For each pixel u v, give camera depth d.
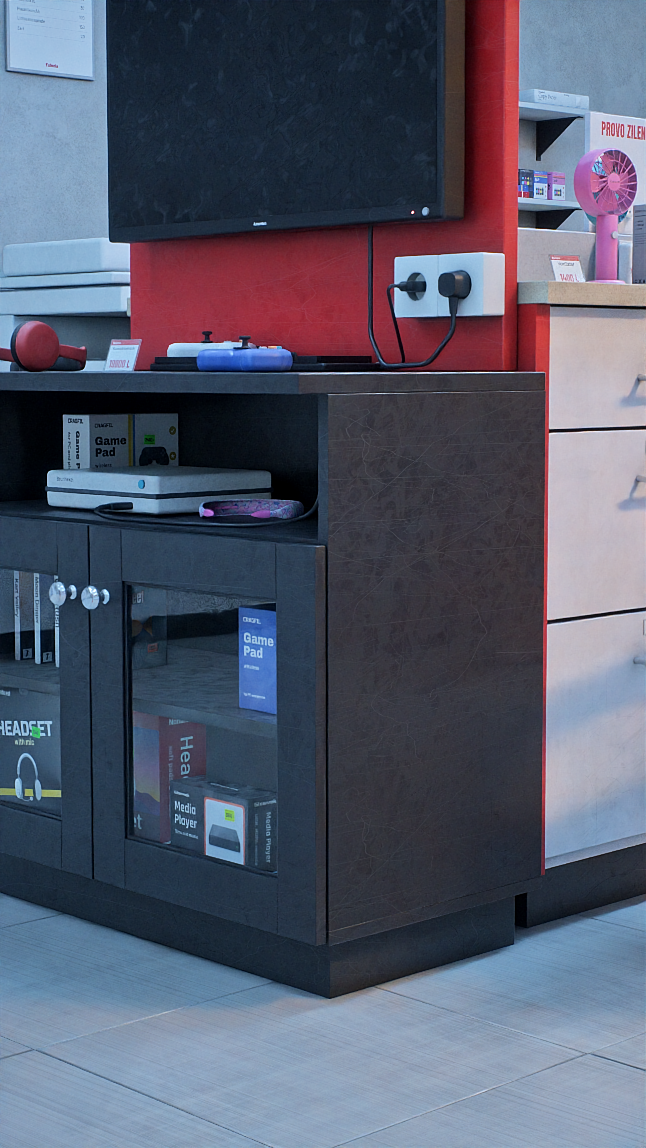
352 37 2.777
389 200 2.748
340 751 2.493
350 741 2.504
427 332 2.817
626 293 2.812
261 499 2.891
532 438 2.698
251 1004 2.534
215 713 2.661
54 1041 2.398
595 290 2.766
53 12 6.018
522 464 2.688
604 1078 2.269
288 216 2.895
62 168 6.095
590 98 7.749
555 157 7.634
